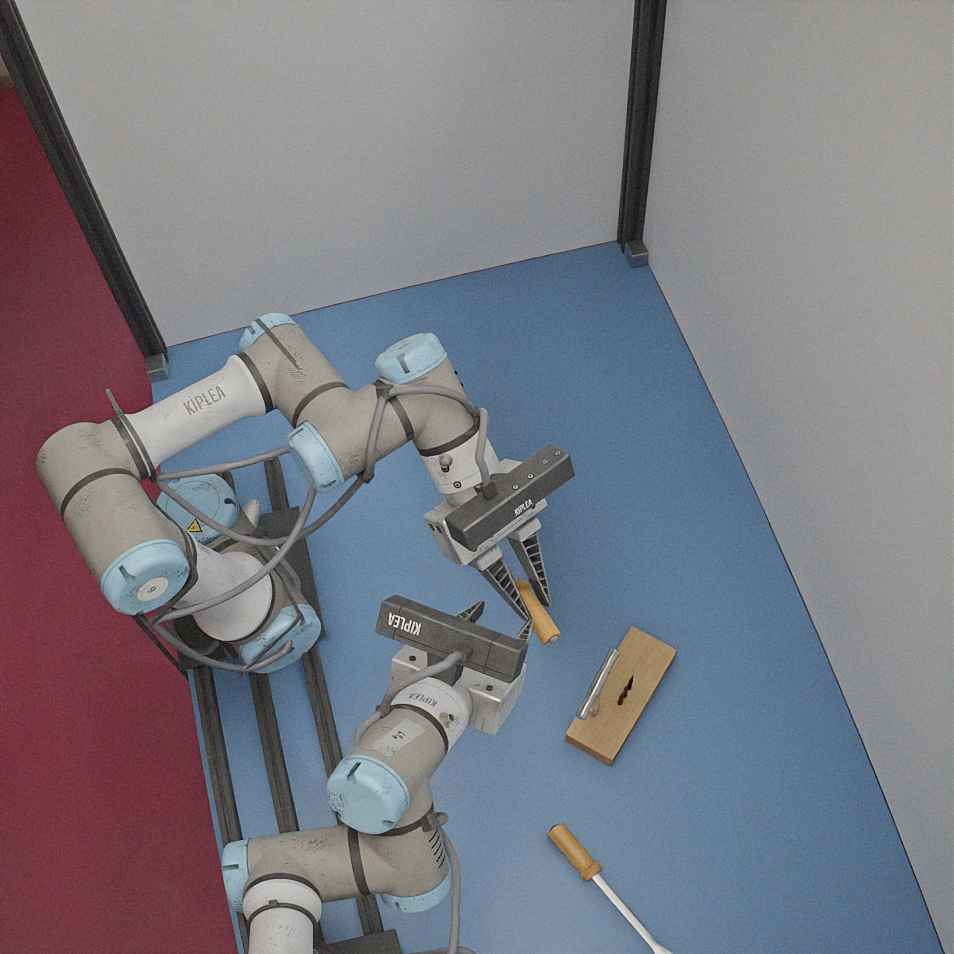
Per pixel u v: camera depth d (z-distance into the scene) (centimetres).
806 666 119.0
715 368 134.8
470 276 151.6
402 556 128.8
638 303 147.8
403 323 147.6
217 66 110.0
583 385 140.8
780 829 109.3
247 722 118.5
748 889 106.1
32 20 97.4
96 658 205.8
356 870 79.2
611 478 133.3
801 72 88.7
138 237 128.3
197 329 146.3
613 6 116.9
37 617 210.9
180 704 200.2
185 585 87.5
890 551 96.9
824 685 117.6
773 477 123.9
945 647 89.6
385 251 143.5
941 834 97.1
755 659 119.8
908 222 78.7
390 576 127.5
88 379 242.9
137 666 204.6
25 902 179.5
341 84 117.1
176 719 198.6
